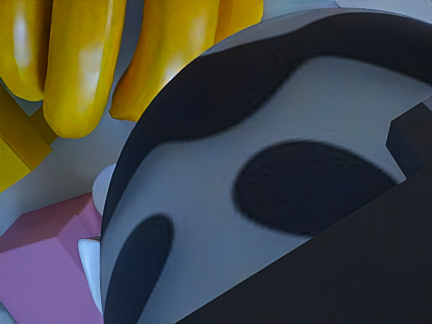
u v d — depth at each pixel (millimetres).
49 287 640
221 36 498
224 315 51
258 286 52
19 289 655
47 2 483
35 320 667
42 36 496
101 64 478
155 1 460
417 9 486
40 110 610
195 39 470
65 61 475
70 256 614
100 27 461
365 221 51
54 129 534
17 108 598
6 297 666
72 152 642
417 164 94
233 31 494
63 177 659
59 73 484
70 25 460
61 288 636
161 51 470
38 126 604
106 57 476
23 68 510
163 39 466
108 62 480
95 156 636
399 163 103
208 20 467
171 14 458
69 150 642
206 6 463
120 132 615
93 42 467
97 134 624
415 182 51
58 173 659
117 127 613
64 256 616
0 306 782
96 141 628
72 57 472
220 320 51
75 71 478
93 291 570
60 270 626
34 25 485
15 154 581
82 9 454
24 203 691
